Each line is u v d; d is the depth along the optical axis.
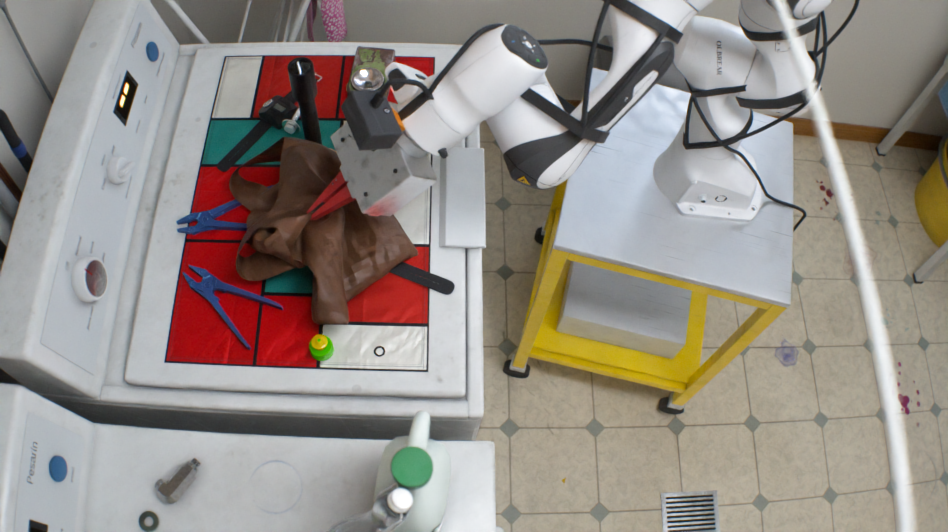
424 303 1.079
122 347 1.046
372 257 1.067
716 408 2.000
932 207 2.253
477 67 0.849
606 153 1.449
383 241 1.075
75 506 0.899
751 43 1.089
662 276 1.354
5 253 0.914
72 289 0.960
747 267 1.352
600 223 1.375
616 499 1.874
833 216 2.319
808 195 2.350
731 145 1.250
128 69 1.129
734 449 1.948
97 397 0.998
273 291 1.074
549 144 0.894
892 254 2.269
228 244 1.104
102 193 1.049
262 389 1.012
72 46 1.313
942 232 2.240
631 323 1.753
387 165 0.934
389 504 0.729
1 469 0.780
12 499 0.776
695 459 1.931
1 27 1.025
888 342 2.119
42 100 1.213
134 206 1.137
